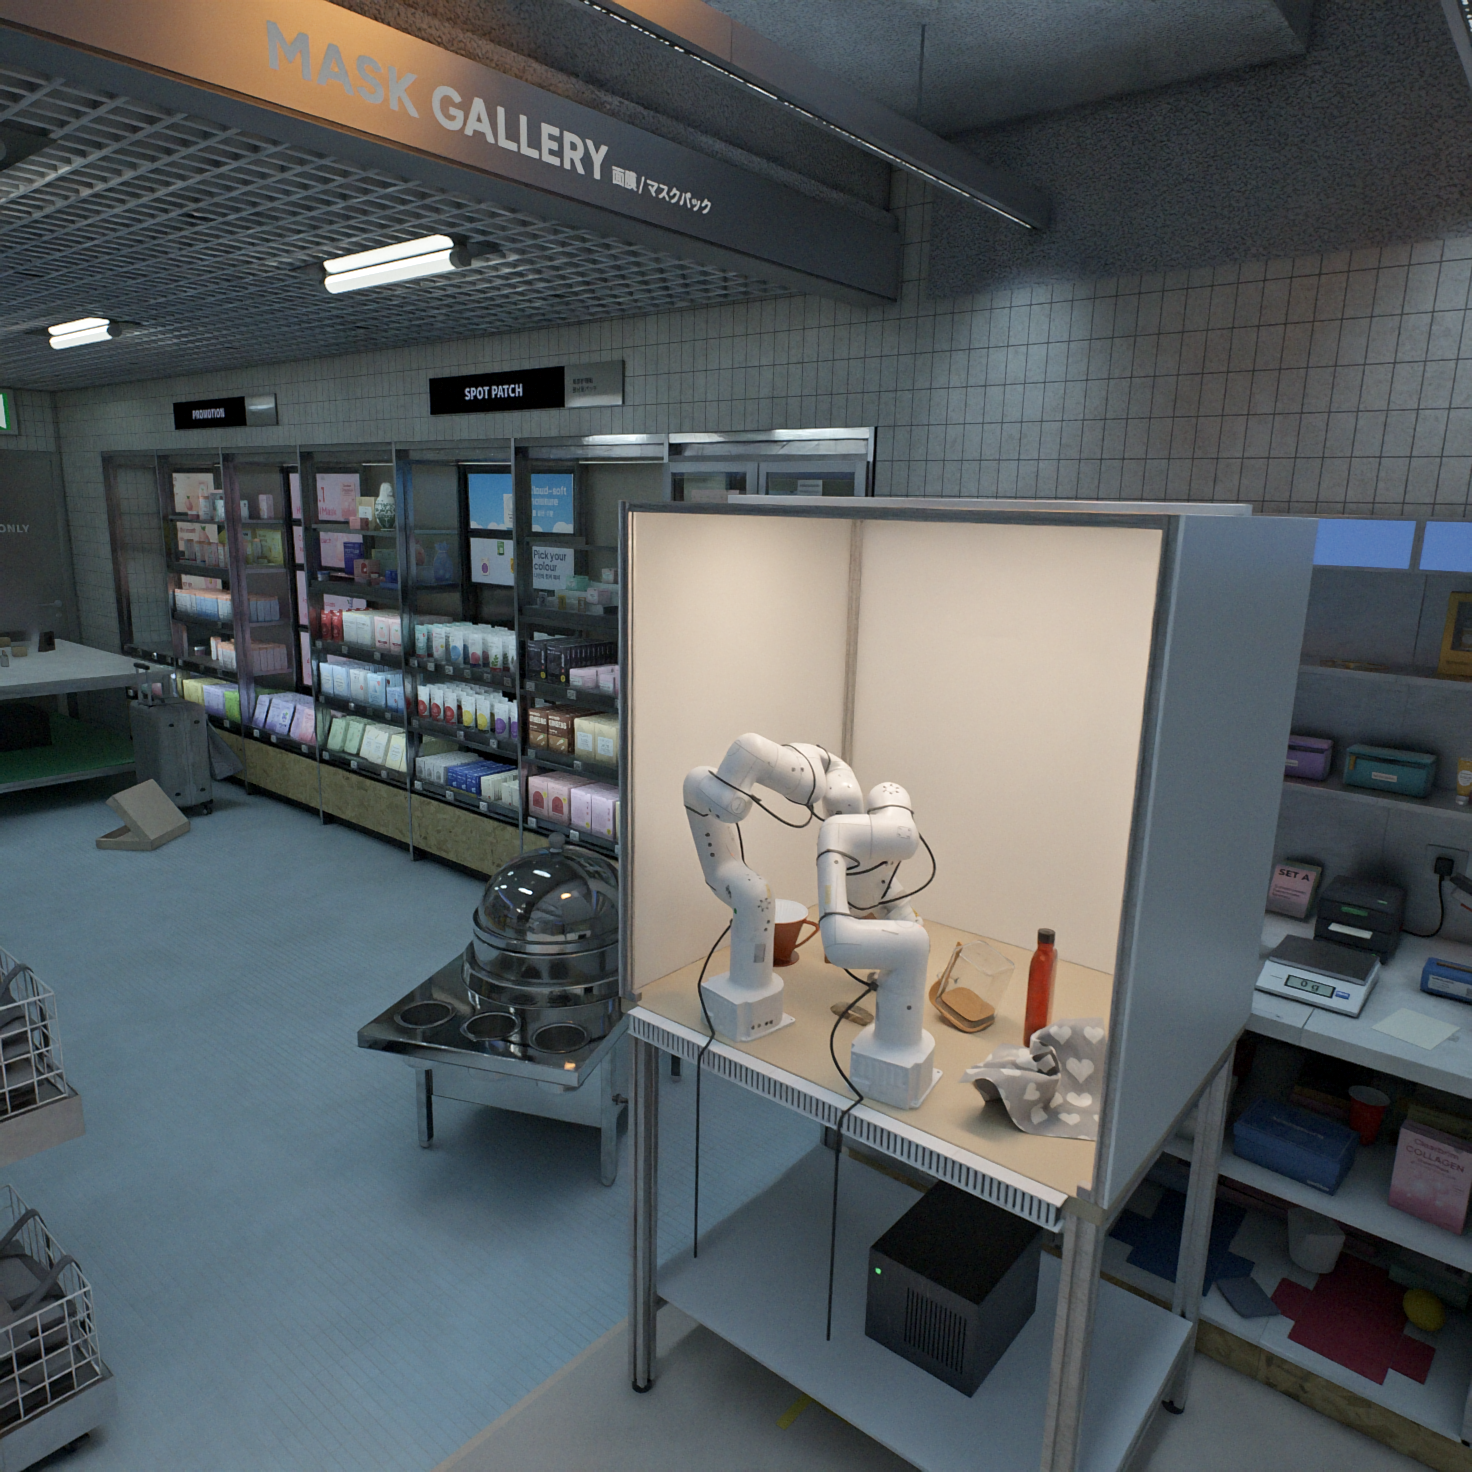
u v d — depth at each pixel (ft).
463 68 6.430
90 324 14.511
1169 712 4.336
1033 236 9.471
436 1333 7.740
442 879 16.947
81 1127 6.303
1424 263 7.673
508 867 9.910
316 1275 8.284
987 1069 5.428
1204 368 8.726
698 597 6.684
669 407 12.560
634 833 6.460
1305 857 8.721
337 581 18.490
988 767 7.556
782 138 8.998
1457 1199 6.668
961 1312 6.310
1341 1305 7.655
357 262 10.220
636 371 12.815
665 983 6.893
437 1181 9.460
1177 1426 7.112
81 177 7.738
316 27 5.722
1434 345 7.708
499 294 11.913
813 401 11.240
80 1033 11.868
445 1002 9.427
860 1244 7.678
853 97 6.964
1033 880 7.464
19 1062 6.331
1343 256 7.986
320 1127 10.222
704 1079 11.252
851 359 10.865
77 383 22.863
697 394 12.253
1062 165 9.216
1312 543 5.948
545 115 6.936
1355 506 8.180
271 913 15.397
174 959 13.804
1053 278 9.413
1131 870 4.461
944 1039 6.257
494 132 6.663
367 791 18.368
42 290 12.204
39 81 5.912
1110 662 6.879
